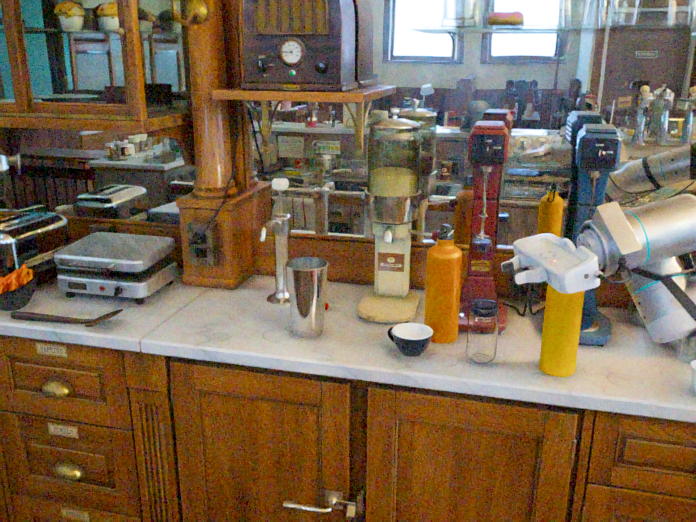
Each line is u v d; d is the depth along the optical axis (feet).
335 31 5.099
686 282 3.753
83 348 5.275
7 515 6.081
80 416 5.496
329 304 5.754
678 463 4.308
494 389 4.409
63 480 5.778
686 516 4.396
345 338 5.071
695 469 4.284
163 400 5.220
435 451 4.742
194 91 5.722
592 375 4.508
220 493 5.365
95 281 5.702
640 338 5.097
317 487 5.101
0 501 6.044
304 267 5.159
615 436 4.356
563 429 4.414
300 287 4.898
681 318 3.663
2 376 5.584
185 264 6.138
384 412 4.724
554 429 4.430
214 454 5.262
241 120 6.080
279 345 4.945
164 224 6.622
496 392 4.412
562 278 3.348
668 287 3.726
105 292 5.708
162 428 5.286
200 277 6.119
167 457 5.382
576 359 4.742
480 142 4.801
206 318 5.440
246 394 4.983
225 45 5.904
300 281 4.877
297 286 4.904
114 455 5.526
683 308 3.676
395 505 4.951
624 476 4.424
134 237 6.129
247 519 5.374
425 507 4.904
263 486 5.232
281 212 5.621
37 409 5.595
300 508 4.949
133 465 5.506
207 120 5.754
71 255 5.699
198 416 5.166
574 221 5.190
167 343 4.987
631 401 4.198
